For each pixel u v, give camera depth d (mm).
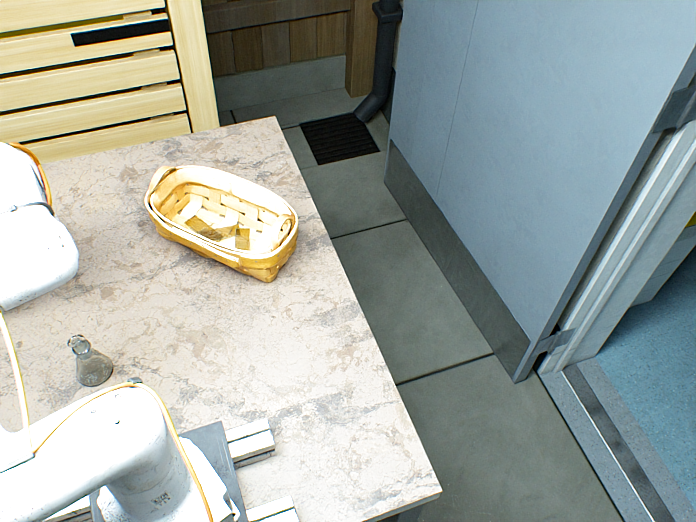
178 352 982
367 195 2422
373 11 2253
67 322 1004
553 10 1303
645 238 1492
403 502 864
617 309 1803
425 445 1850
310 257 1102
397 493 871
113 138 1571
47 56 1356
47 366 958
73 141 1538
